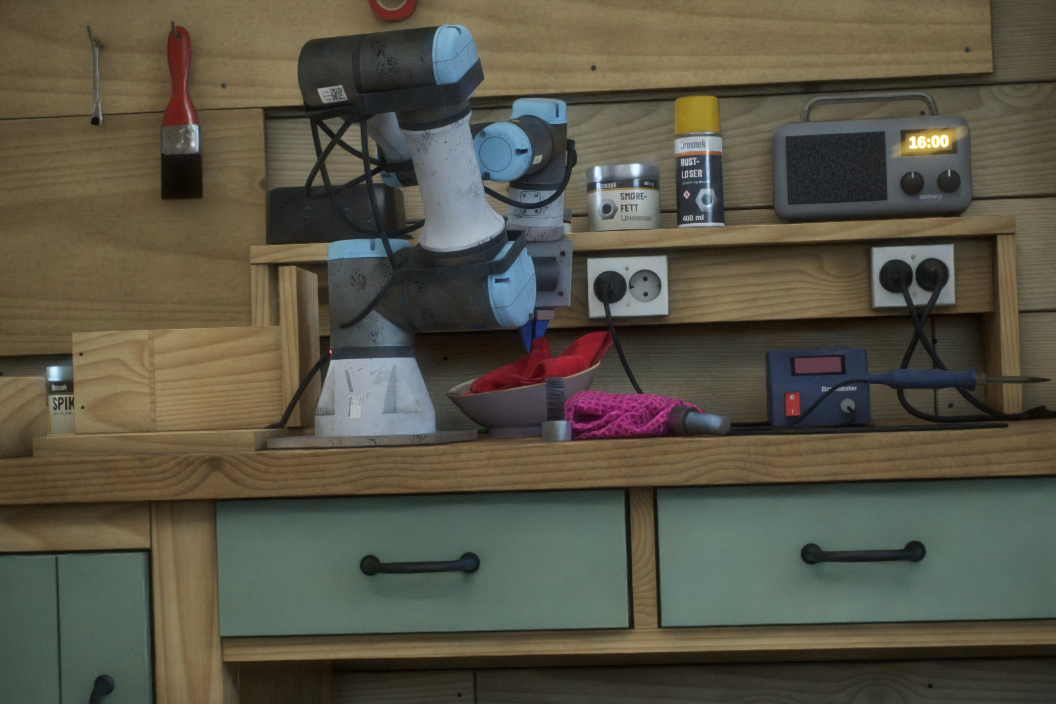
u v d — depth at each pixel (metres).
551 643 1.996
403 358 2.099
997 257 2.361
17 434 2.109
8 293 2.613
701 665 2.554
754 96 2.559
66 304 2.606
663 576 1.968
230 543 2.009
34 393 2.165
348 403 2.072
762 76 2.526
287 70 2.583
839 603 1.951
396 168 2.156
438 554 1.989
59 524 2.040
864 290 2.415
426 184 2.012
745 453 1.937
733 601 1.961
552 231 2.242
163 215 2.595
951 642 1.959
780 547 1.958
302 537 2.002
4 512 2.045
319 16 2.580
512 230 2.085
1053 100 2.521
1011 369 2.356
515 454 1.958
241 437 2.048
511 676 2.574
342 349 2.095
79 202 2.606
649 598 1.988
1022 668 2.514
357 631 1.995
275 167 2.613
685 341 2.560
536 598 1.979
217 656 2.022
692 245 2.390
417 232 2.594
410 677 2.586
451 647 2.005
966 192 2.412
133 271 2.598
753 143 2.556
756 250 2.428
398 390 2.089
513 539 1.982
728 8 2.531
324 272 2.477
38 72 2.614
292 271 2.233
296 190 2.472
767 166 2.554
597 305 2.405
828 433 1.967
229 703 2.048
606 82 2.544
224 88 2.590
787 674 2.541
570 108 2.578
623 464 1.948
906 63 2.509
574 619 1.975
